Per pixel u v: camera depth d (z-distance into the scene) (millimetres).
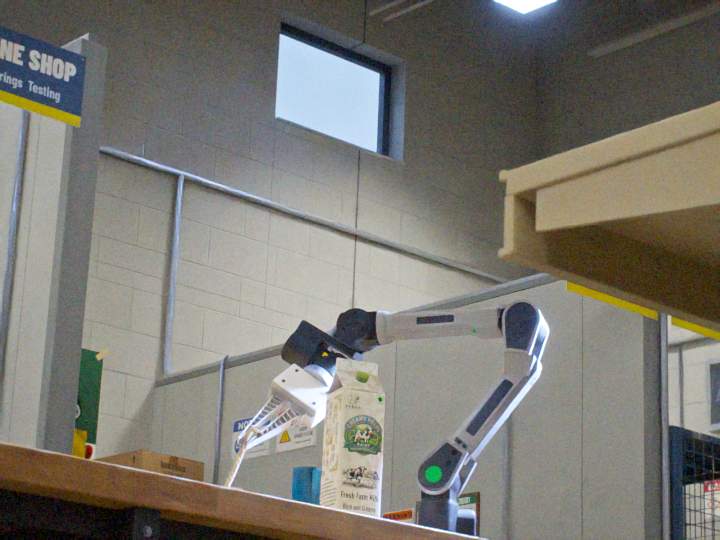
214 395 8067
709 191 712
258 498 2497
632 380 6336
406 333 3055
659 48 10020
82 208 4842
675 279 851
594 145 760
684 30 9917
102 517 2385
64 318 4734
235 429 7895
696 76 9776
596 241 819
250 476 7748
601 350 6473
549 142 10472
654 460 6188
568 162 769
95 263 8333
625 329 6414
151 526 2384
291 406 2982
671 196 725
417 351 7172
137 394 8339
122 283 8410
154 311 8498
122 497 2351
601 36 10368
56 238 4805
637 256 836
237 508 2470
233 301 8823
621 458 6290
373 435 2792
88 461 2328
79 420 8098
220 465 7917
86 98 4924
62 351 4709
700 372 9287
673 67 9912
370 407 2802
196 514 2424
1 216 5051
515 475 6633
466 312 3035
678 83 9858
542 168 779
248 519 2478
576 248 808
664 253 849
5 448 2252
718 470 6820
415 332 3051
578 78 10423
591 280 812
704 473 6875
